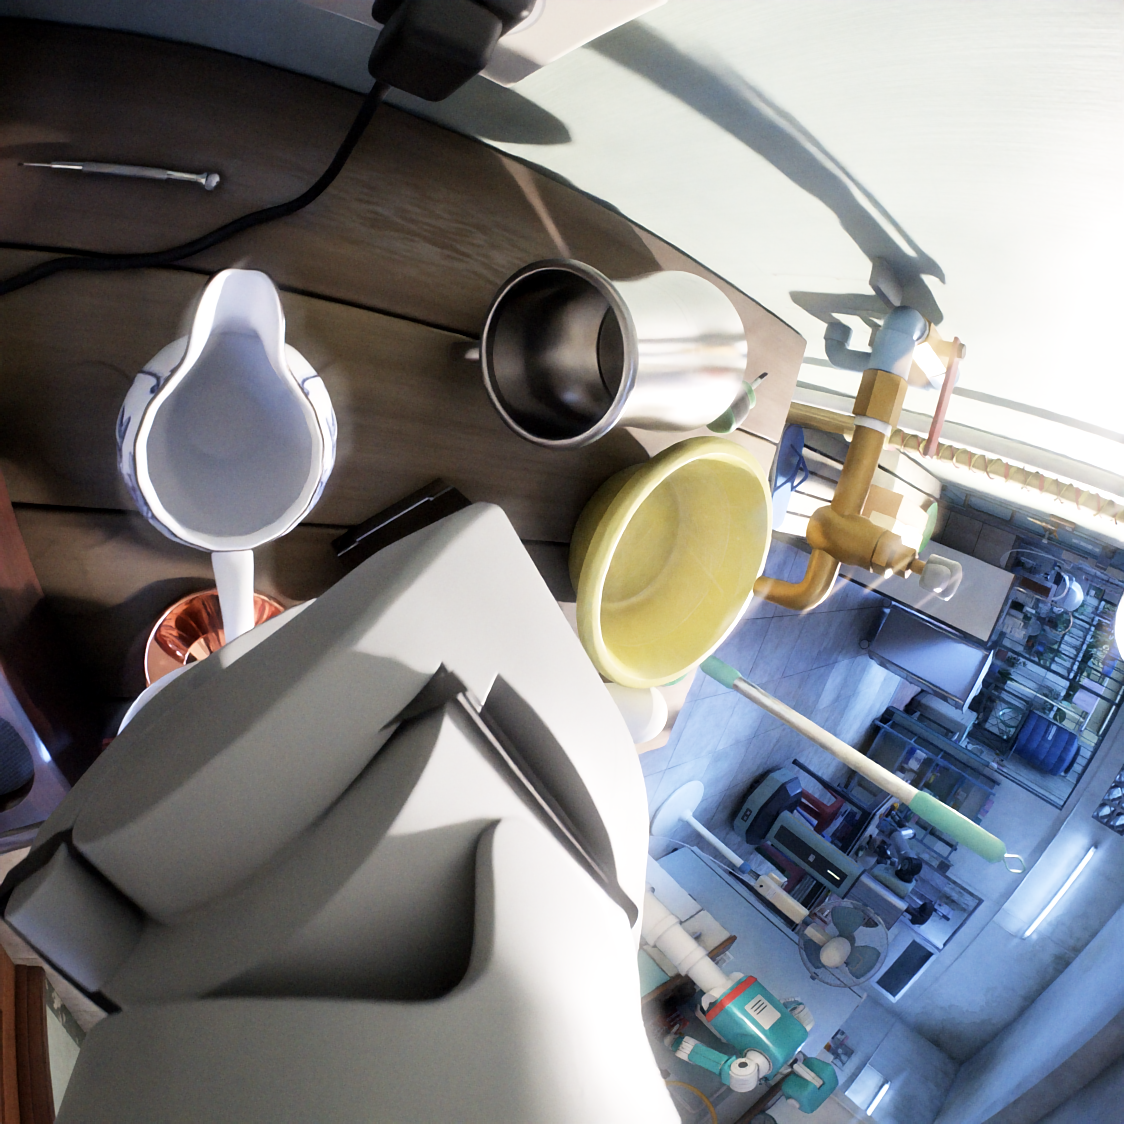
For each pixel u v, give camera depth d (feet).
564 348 1.014
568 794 0.307
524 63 0.442
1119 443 1.112
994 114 0.358
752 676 8.485
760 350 1.512
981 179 0.483
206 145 0.607
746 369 1.505
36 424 0.611
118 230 0.585
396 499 1.046
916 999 13.152
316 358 0.857
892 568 0.887
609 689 1.534
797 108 0.520
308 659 0.184
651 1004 4.868
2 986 2.380
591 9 0.333
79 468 0.678
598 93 0.625
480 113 0.753
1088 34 0.186
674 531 1.550
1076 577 11.664
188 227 0.649
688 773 8.513
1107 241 0.432
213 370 0.673
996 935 11.677
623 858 0.306
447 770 0.175
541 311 0.884
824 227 0.833
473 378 1.044
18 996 2.556
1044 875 10.995
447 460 1.080
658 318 0.785
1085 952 8.932
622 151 0.794
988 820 12.908
